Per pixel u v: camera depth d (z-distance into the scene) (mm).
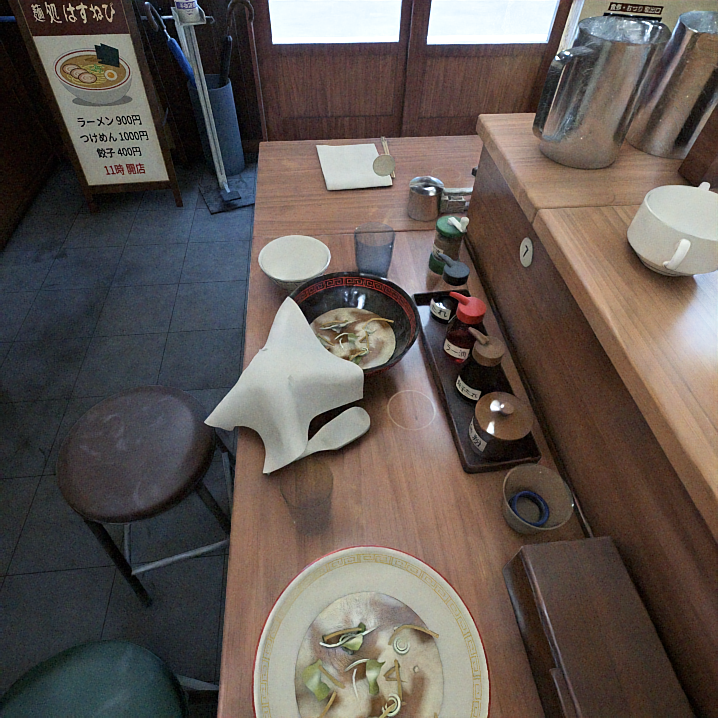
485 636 489
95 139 2192
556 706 420
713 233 520
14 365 1748
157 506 870
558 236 563
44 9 1875
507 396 602
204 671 1143
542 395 654
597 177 655
